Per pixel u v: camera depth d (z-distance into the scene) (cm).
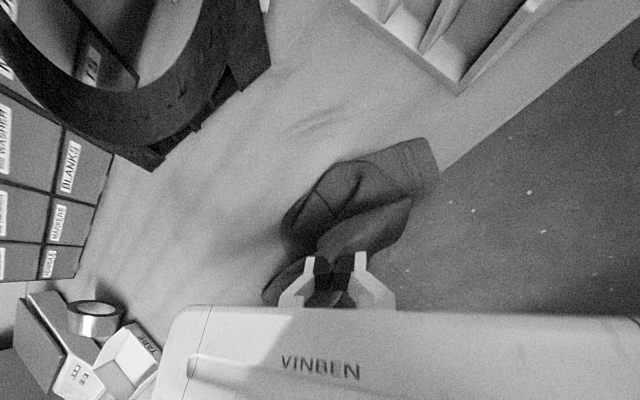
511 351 6.2
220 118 26.4
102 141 25.2
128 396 50.8
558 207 63.3
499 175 66.8
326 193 21.7
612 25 13.6
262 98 23.7
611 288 62.9
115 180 37.6
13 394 68.7
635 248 59.2
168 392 11.7
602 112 55.9
